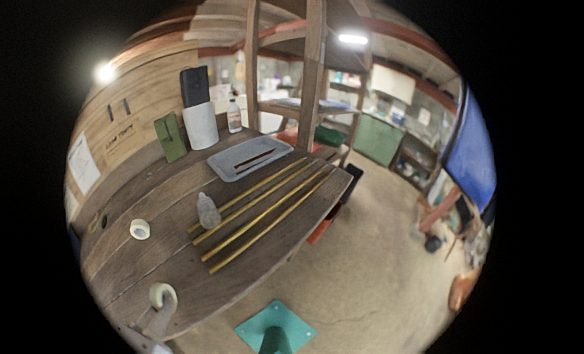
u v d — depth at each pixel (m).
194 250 0.196
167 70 0.224
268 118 2.228
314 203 0.291
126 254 0.135
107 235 0.132
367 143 1.997
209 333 0.429
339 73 1.766
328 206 0.286
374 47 0.760
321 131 1.080
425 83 0.621
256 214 0.265
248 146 0.460
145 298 0.090
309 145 0.529
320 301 0.688
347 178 0.362
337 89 2.139
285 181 0.329
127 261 0.124
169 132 0.339
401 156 1.890
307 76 0.335
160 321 0.052
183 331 0.080
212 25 0.440
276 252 0.211
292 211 0.274
